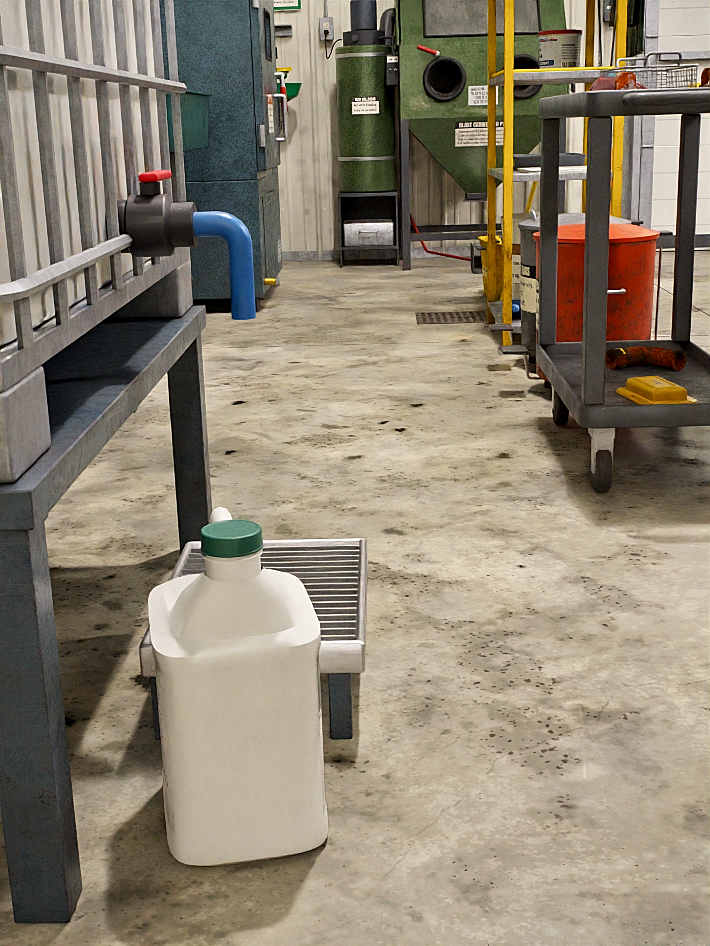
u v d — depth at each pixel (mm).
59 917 1269
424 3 6567
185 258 2185
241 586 1284
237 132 5184
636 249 3376
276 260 6043
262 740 1324
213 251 5326
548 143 3115
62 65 1277
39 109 1256
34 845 1246
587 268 2491
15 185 1138
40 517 1160
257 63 5107
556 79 4069
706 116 7099
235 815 1342
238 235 1637
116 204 1574
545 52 4465
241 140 5193
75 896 1295
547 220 3168
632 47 4275
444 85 6671
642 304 3441
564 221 3772
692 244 3177
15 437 1153
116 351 1830
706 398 2758
